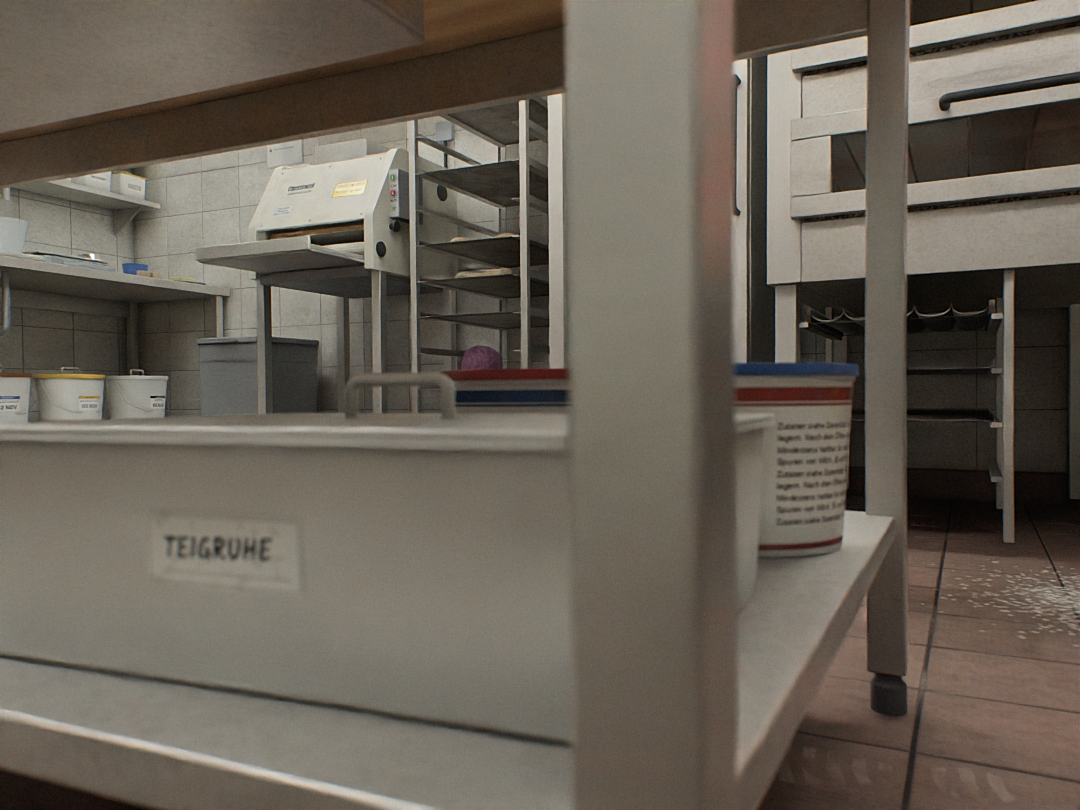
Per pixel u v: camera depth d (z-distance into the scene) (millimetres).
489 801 291
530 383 797
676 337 233
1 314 3997
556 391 802
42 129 1570
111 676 428
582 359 246
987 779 807
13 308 4046
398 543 358
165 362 4523
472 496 342
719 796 246
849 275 1992
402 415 617
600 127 242
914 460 2930
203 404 3809
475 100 1193
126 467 416
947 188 1872
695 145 231
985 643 1238
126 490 417
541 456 329
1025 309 2781
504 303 3623
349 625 370
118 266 4529
